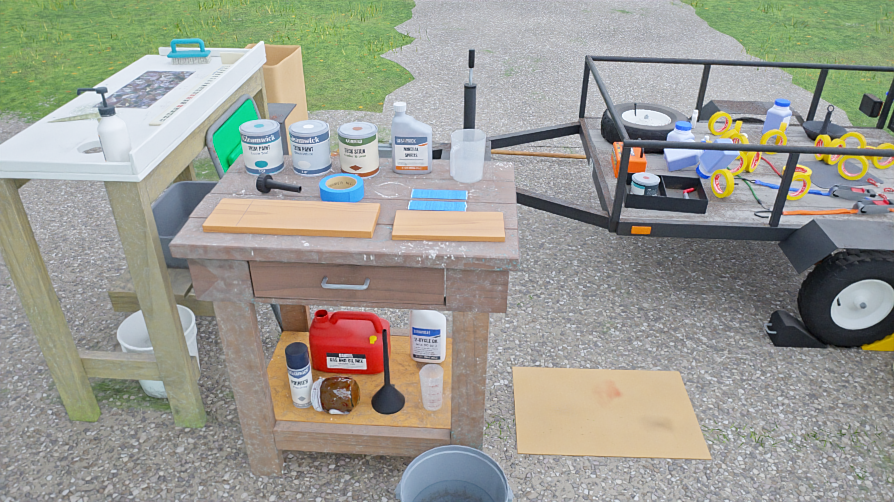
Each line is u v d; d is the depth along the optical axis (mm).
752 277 2871
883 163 2844
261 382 1739
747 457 2018
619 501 1879
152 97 2105
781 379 2319
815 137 3074
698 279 2858
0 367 2325
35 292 1839
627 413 2170
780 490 1912
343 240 1510
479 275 1520
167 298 1825
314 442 1851
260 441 1862
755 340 2505
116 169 1605
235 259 1499
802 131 3211
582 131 3182
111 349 2420
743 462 2001
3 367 2325
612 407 2193
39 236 3112
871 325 2403
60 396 2057
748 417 2162
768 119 3124
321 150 1770
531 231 3200
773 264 2968
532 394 2242
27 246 1756
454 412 1758
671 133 2821
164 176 1779
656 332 2542
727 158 2606
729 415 2169
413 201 1674
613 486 1924
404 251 1472
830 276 2300
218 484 1913
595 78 2878
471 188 1746
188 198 2725
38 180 3635
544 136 3214
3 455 1987
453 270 1517
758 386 2288
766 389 2276
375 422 1863
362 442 1840
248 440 1863
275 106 2901
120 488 1894
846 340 2429
